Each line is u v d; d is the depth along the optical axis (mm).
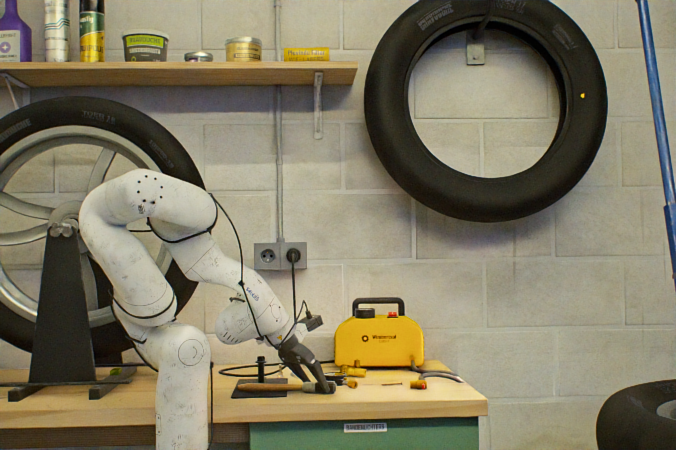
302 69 2065
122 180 1385
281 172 2238
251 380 1922
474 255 2280
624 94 2318
